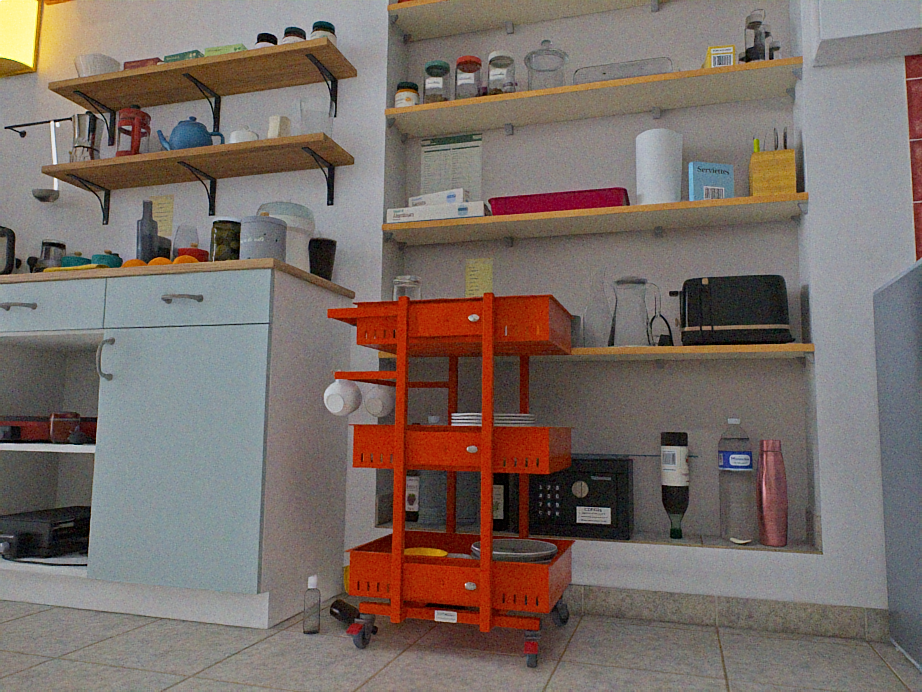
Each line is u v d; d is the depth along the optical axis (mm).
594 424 2095
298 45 2084
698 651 1575
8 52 2592
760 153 1896
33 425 2029
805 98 1849
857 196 1788
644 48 2173
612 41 2205
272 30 2368
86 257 2497
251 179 2328
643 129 2147
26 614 1800
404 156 2355
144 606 1804
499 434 1529
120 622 1741
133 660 1466
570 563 1756
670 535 1904
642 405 2061
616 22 2208
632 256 2116
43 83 2646
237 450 1717
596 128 2190
